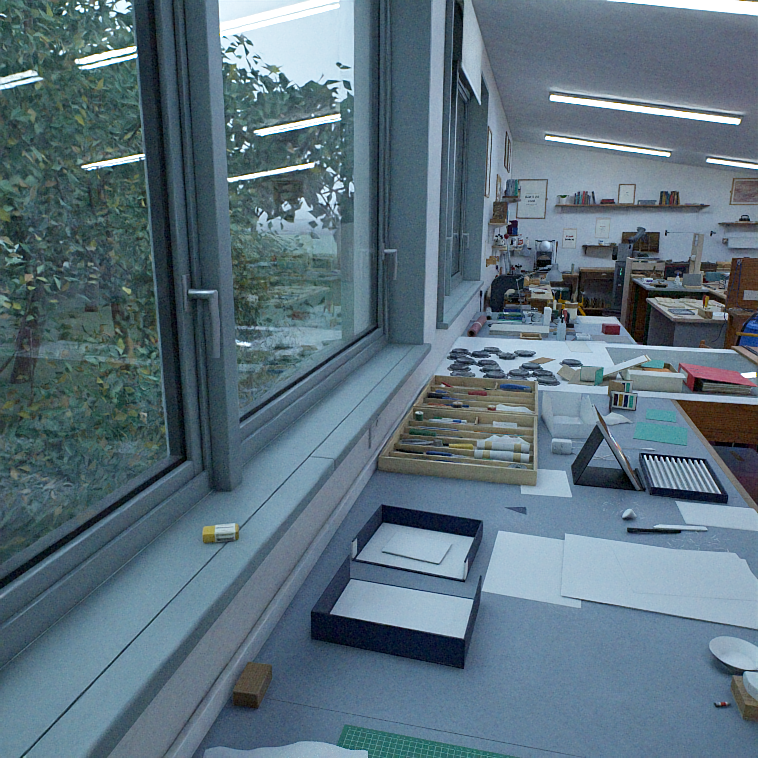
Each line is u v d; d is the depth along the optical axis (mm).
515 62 5351
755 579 1464
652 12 3630
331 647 1229
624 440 2389
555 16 3981
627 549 1591
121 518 1012
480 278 5606
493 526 1715
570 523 1735
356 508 1815
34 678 759
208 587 948
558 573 1490
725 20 3569
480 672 1164
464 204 5419
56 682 753
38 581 844
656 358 3803
